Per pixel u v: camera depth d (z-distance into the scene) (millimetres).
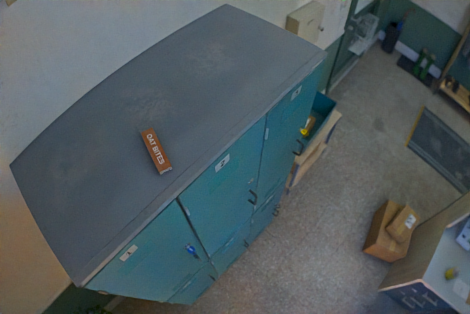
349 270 2203
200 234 974
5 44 462
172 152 675
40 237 939
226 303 2098
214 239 1180
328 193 2569
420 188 2564
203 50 857
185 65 823
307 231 2396
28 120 653
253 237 2104
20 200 765
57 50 610
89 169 652
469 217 1627
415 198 2511
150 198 617
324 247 2319
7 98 553
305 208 2502
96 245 559
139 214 598
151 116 729
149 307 2062
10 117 592
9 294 887
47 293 1160
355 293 2095
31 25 496
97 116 734
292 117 976
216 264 1621
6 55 482
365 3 2432
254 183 1115
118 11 690
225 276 2213
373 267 2200
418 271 1581
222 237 1274
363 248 2278
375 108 3081
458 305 1298
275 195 1678
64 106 744
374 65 3468
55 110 722
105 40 723
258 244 2349
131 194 621
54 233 566
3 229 739
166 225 695
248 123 715
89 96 774
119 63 824
